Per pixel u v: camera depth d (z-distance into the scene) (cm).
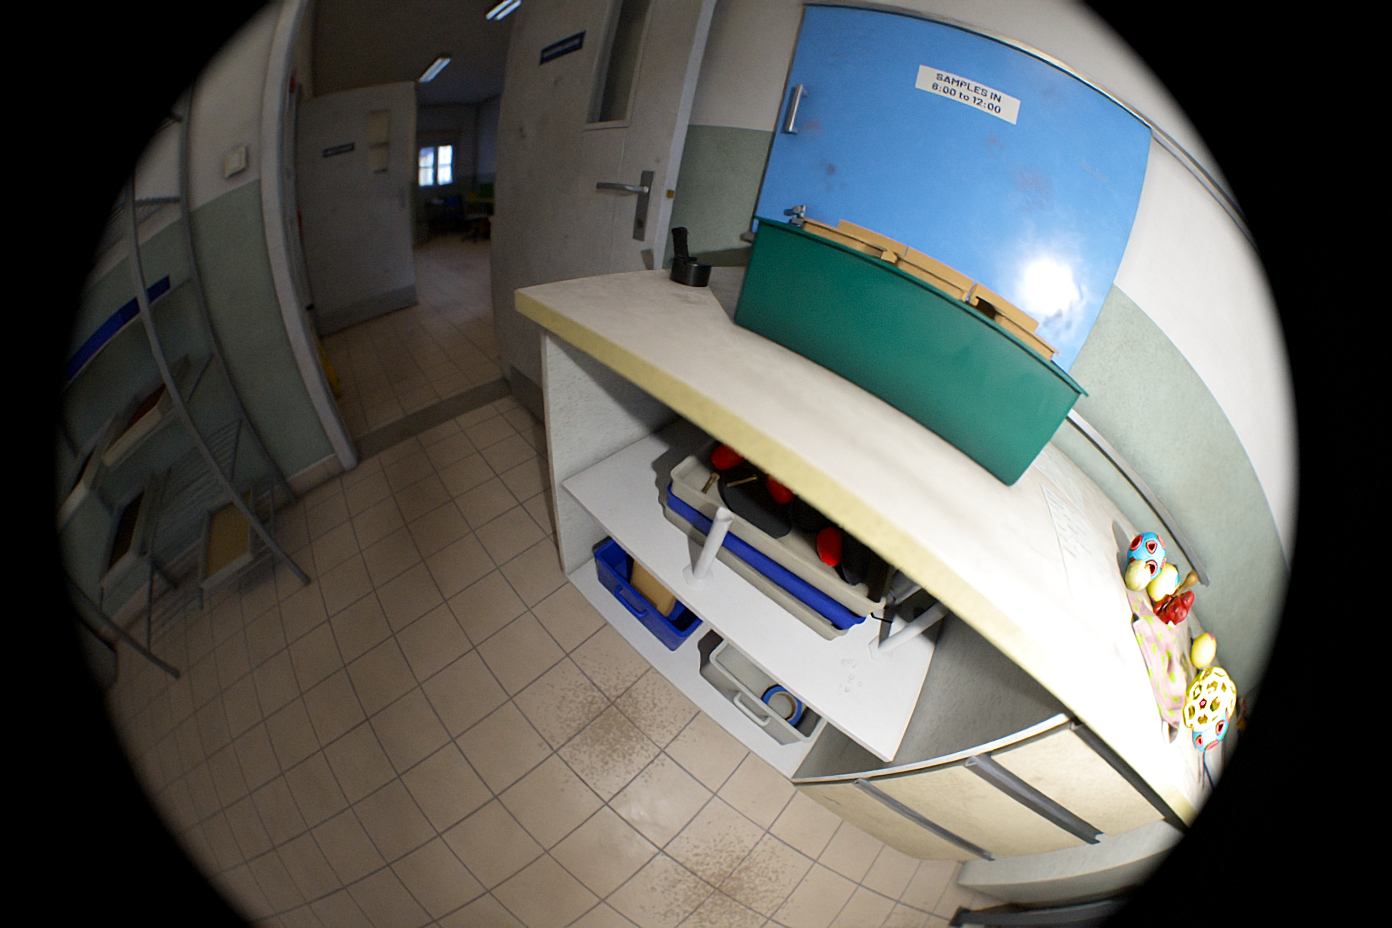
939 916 30.7
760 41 42.5
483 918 32.1
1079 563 22.4
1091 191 19.6
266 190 36.6
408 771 55.7
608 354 35.0
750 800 68.8
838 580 49.8
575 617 100.7
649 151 63.2
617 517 68.5
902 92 33.4
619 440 80.0
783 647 54.4
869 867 51.2
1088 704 12.3
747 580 62.2
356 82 151.2
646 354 32.6
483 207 571.6
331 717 56.2
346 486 112.5
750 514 58.6
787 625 57.5
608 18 44.0
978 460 30.4
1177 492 24.1
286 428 86.6
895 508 23.1
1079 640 15.6
